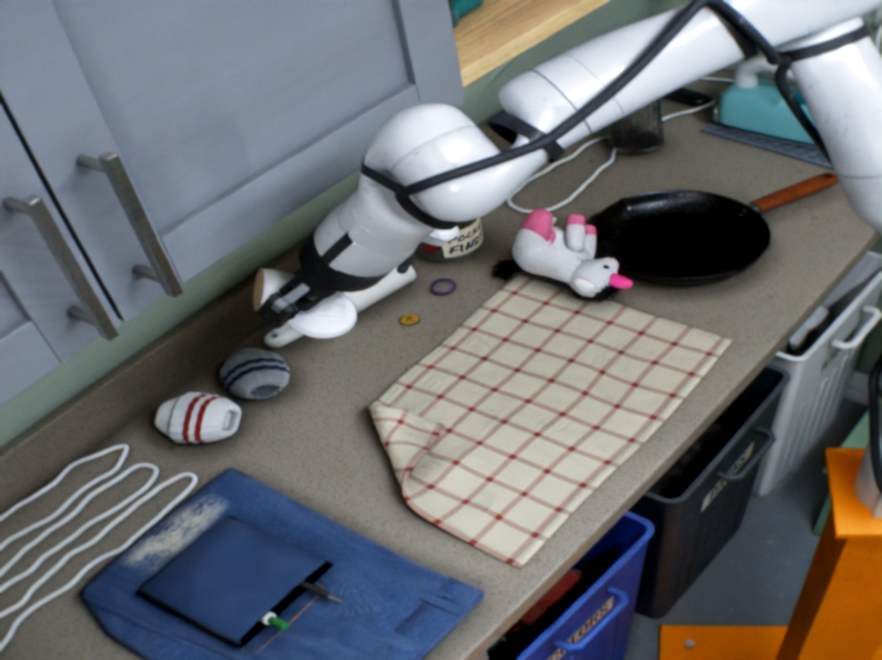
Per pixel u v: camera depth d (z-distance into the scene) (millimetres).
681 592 2012
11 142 703
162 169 828
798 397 1906
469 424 1307
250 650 1072
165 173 832
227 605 1081
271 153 910
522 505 1203
